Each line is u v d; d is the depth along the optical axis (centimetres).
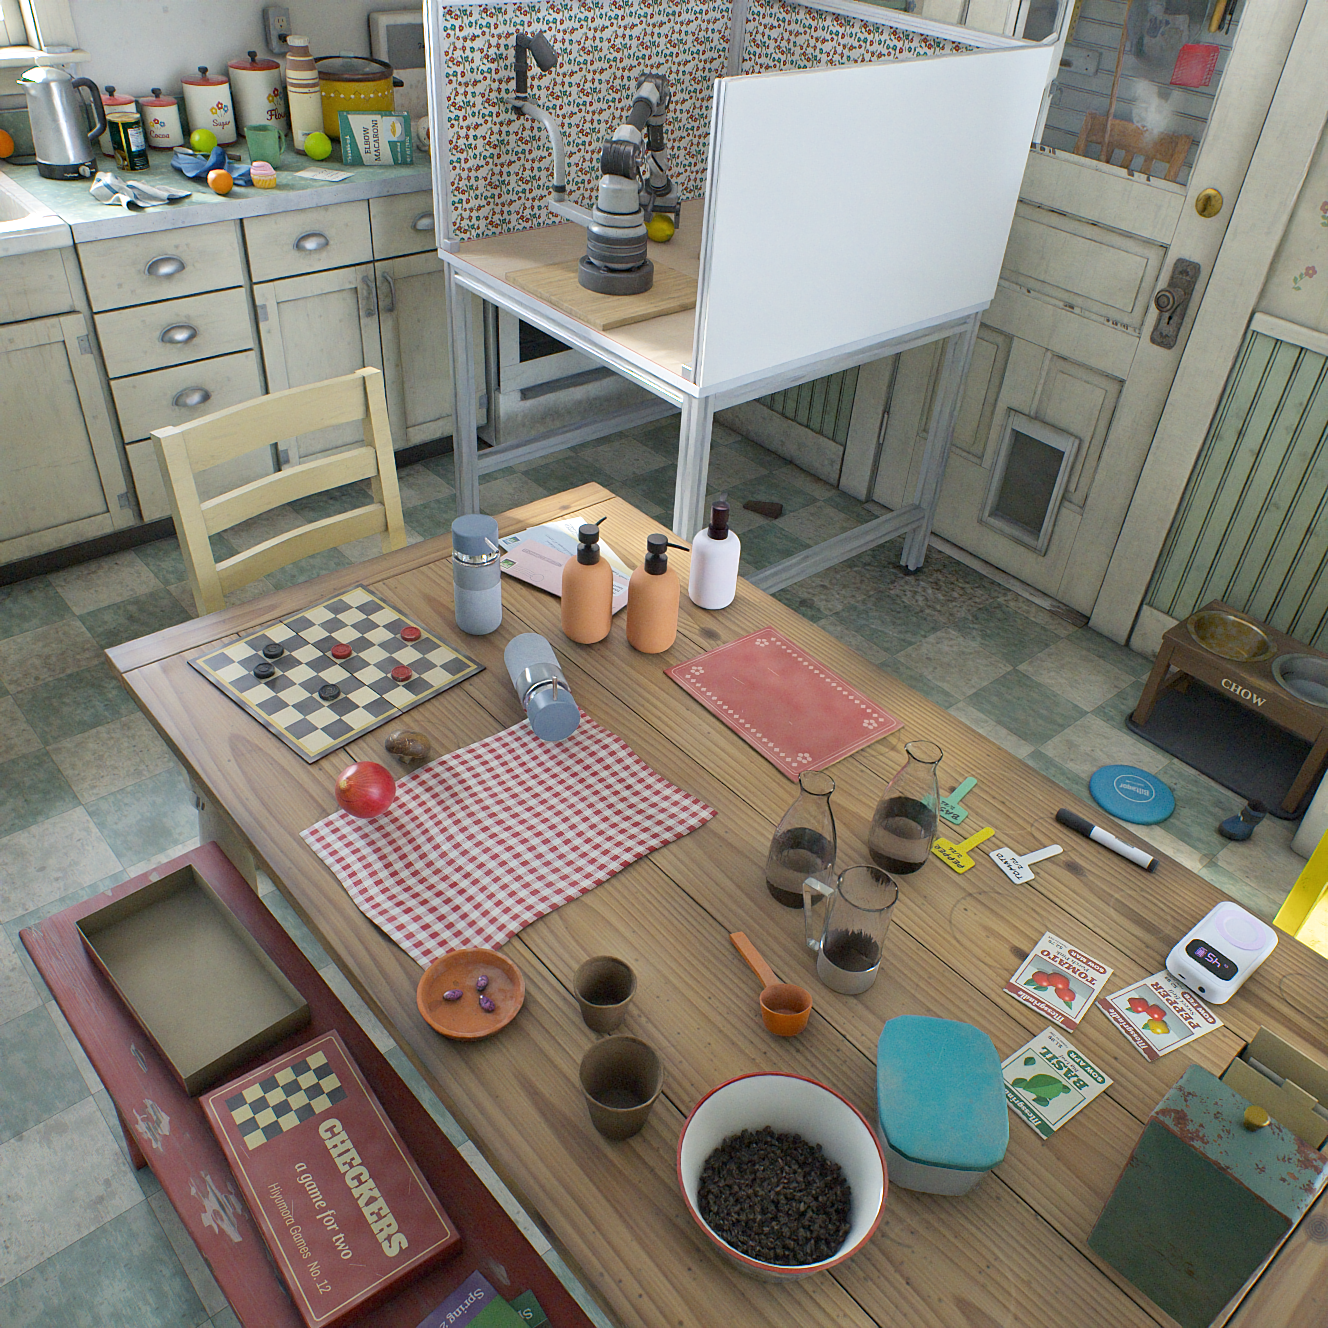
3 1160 183.3
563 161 270.6
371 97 322.9
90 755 256.7
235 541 329.0
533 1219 108.6
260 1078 144.4
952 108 244.2
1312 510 267.0
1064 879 144.1
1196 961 131.1
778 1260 103.0
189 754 151.2
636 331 258.0
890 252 254.7
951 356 299.9
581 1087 108.8
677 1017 124.3
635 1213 107.1
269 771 149.7
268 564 200.6
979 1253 106.3
